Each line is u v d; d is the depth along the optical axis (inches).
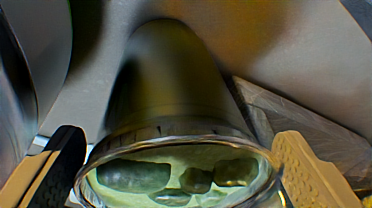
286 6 6.70
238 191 4.99
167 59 4.41
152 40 5.19
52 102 4.63
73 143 3.38
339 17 7.16
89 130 9.48
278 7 6.70
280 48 7.89
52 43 3.71
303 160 3.17
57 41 3.90
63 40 4.19
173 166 3.82
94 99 8.28
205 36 7.16
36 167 2.53
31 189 2.22
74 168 3.41
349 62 8.90
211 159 3.84
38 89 3.47
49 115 8.47
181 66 4.26
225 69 8.25
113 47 6.89
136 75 4.16
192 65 4.41
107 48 6.88
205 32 7.05
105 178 3.31
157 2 6.11
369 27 29.92
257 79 8.83
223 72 8.33
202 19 6.71
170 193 4.31
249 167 3.90
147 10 6.23
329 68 8.98
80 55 6.85
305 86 9.57
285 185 3.60
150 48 4.87
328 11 6.95
